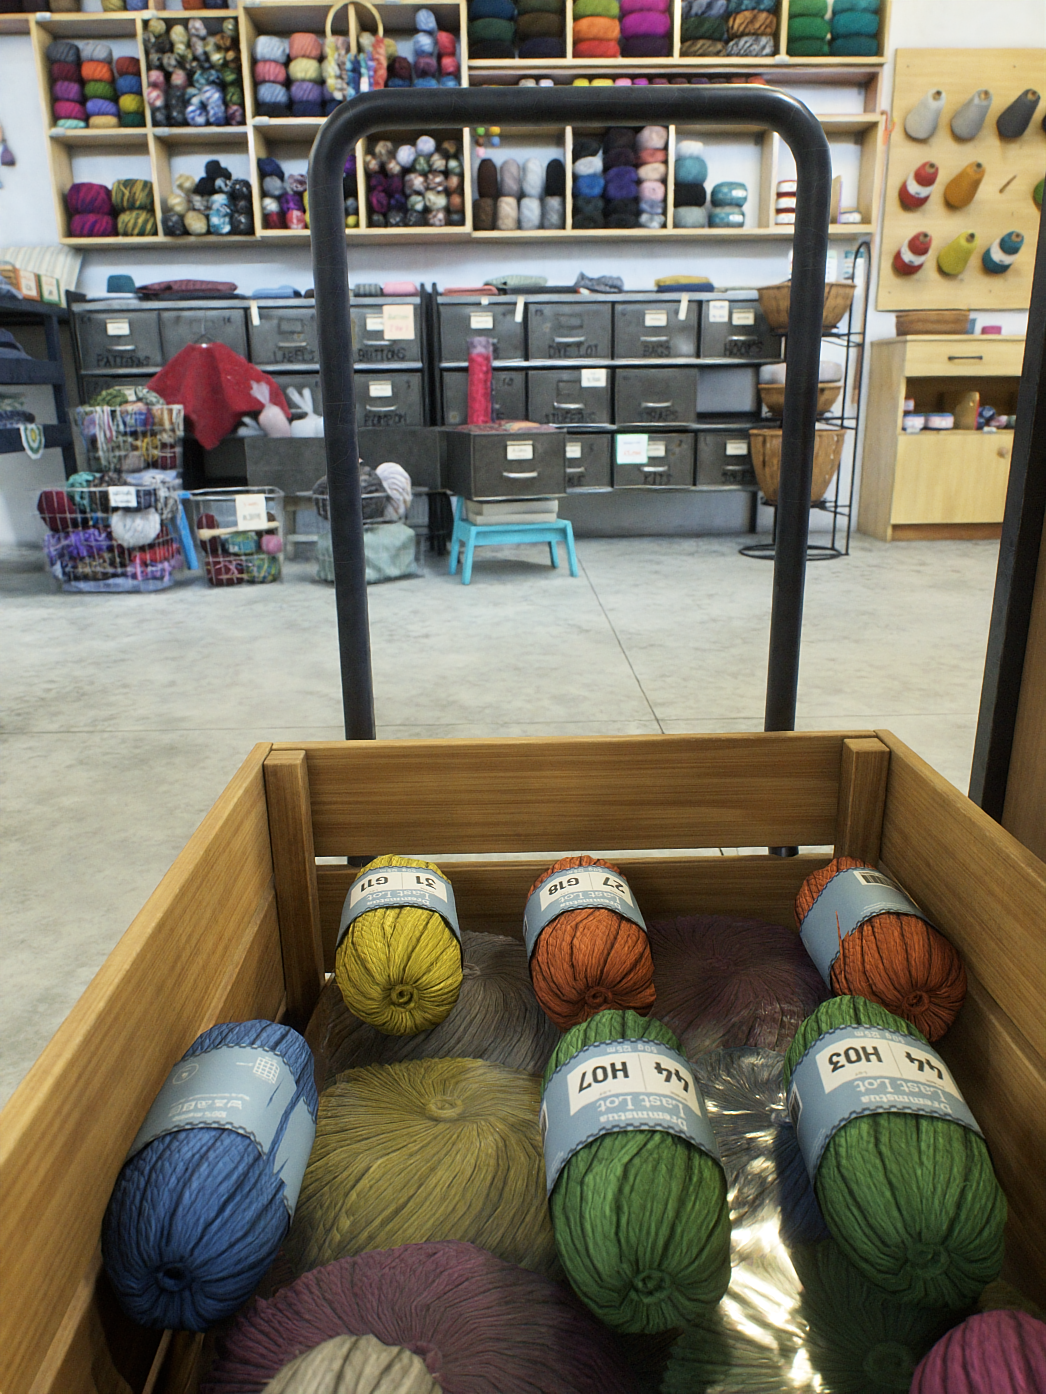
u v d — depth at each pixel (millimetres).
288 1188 392
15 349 3638
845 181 4153
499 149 4093
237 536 3414
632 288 4264
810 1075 421
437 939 528
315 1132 440
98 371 3937
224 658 2499
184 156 4076
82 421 3561
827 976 553
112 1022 380
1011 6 3969
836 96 4057
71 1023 360
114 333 3901
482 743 648
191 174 4097
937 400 4415
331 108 3803
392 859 608
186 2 3789
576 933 511
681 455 4058
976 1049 520
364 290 3882
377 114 571
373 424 4016
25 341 4278
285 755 636
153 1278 349
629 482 4087
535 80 3961
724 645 2549
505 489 3281
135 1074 402
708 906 687
